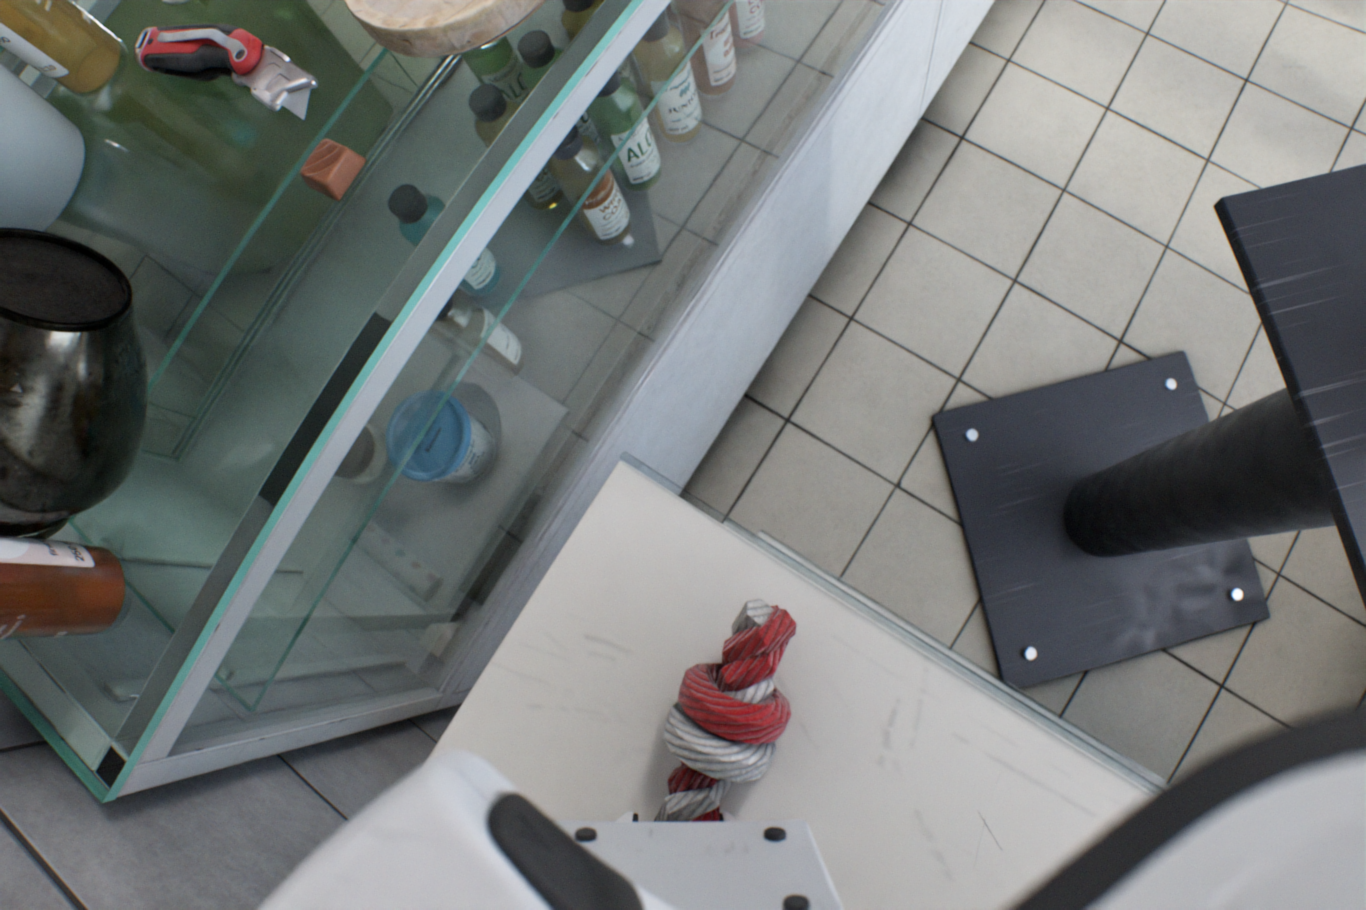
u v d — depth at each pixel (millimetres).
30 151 388
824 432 1231
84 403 295
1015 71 1307
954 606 1145
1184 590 1079
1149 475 829
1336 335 401
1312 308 407
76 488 311
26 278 286
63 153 409
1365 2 1229
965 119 1303
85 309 296
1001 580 1129
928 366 1226
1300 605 1054
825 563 1189
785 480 1225
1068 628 1098
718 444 1254
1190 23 1274
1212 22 1268
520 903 95
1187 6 1282
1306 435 401
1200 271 1183
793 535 1206
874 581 1172
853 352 1250
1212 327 1161
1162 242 1203
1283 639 1049
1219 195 1202
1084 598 1103
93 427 304
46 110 402
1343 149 1182
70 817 341
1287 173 1190
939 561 1162
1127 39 1287
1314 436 394
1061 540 1126
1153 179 1227
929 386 1219
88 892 311
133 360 321
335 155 375
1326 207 417
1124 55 1281
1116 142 1251
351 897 98
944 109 1313
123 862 337
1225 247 1183
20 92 384
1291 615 1053
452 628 709
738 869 175
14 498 291
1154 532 852
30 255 296
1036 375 1195
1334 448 389
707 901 159
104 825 350
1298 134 1200
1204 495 703
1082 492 1067
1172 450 786
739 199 761
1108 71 1280
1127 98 1264
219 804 421
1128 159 1241
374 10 377
